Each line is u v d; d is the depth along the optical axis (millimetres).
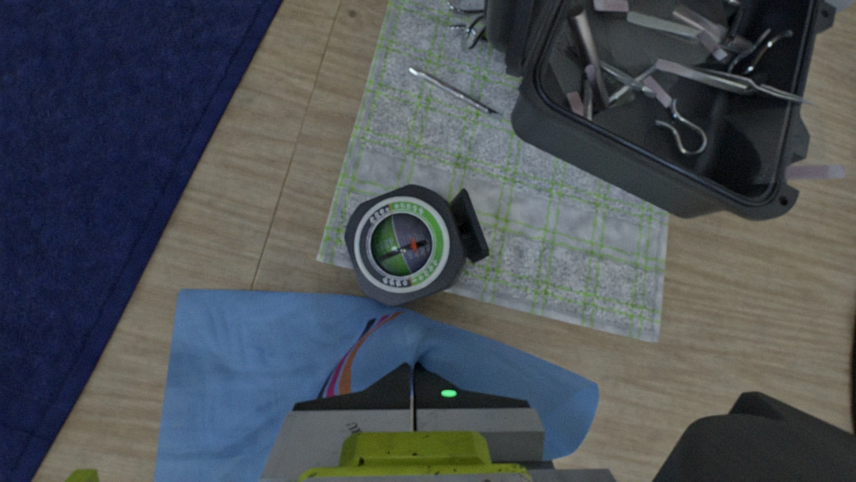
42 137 298
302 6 356
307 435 126
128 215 298
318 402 146
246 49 336
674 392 349
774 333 376
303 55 348
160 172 307
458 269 279
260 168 324
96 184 298
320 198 328
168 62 323
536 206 354
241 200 317
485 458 106
